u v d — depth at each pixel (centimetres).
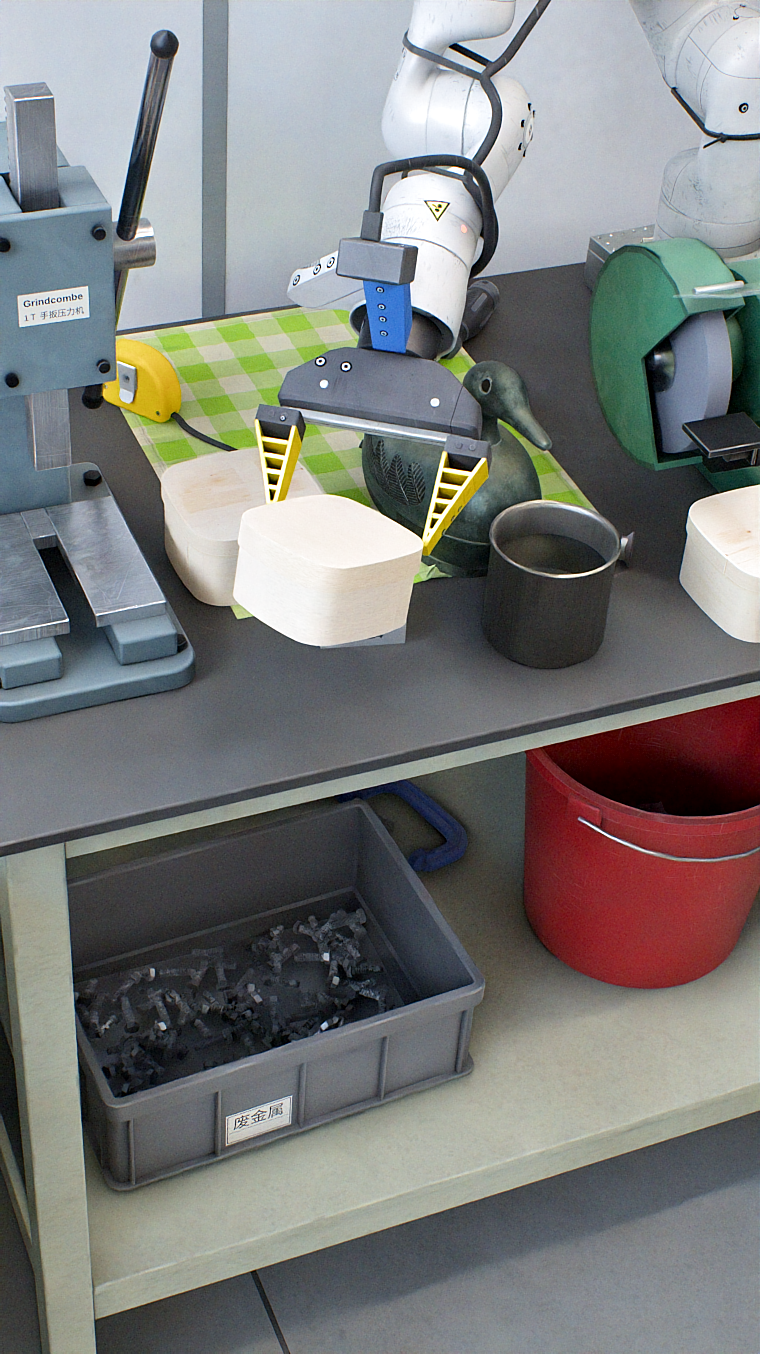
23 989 138.1
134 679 136.7
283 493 132.1
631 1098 182.8
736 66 152.6
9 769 131.5
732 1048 188.1
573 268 190.5
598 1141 181.1
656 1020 190.2
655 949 188.3
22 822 127.7
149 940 191.2
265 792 132.4
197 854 186.8
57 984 139.1
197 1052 182.2
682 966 191.0
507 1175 178.6
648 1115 181.4
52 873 132.2
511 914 199.8
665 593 151.1
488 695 140.4
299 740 135.5
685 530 157.7
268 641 143.6
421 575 150.5
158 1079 179.6
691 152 164.0
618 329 153.6
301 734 136.0
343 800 208.2
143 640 136.8
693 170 158.9
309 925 195.4
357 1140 177.2
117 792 130.4
